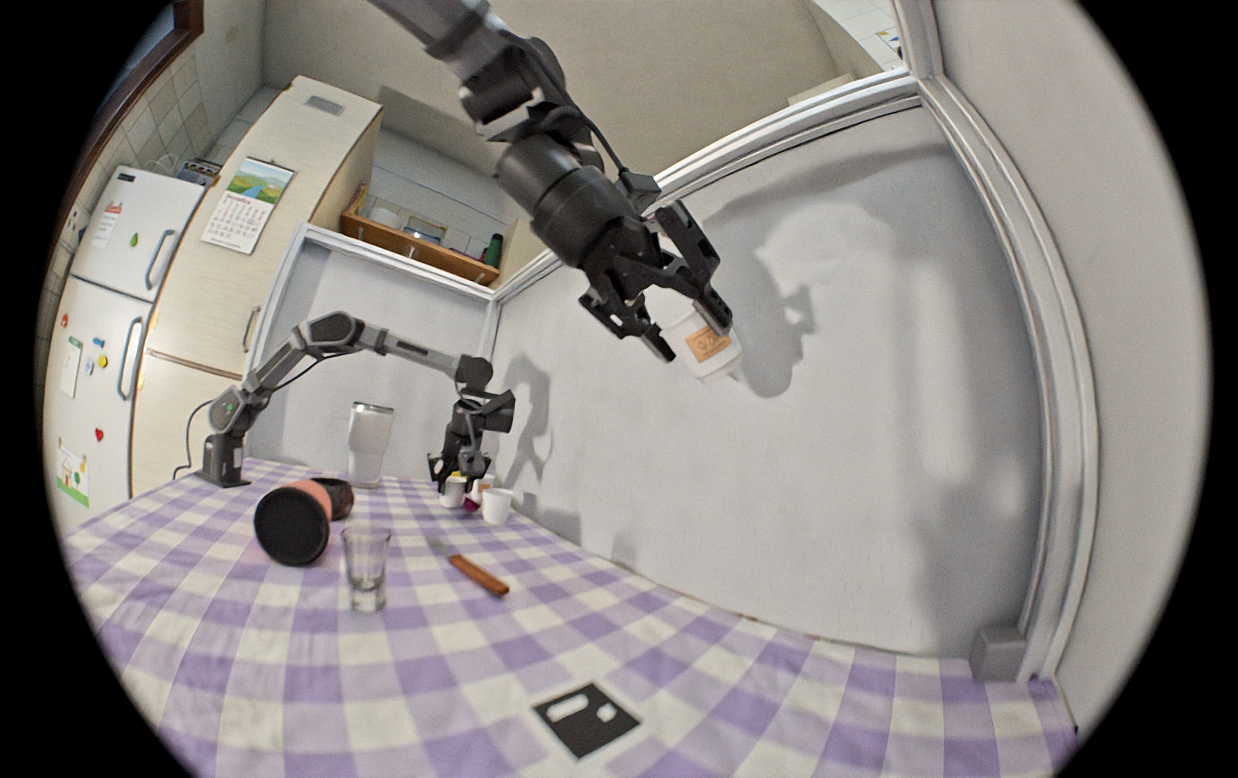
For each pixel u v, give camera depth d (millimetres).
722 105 1171
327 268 635
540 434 649
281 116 494
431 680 136
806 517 261
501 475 741
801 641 213
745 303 365
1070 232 74
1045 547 87
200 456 385
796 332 311
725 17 739
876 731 85
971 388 177
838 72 804
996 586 116
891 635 170
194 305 385
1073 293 88
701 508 349
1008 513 129
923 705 87
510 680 159
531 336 779
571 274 696
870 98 231
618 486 454
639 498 422
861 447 244
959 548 154
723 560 308
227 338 477
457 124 1313
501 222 1816
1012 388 147
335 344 409
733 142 378
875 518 219
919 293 222
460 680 145
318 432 604
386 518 425
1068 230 76
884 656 159
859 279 271
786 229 339
